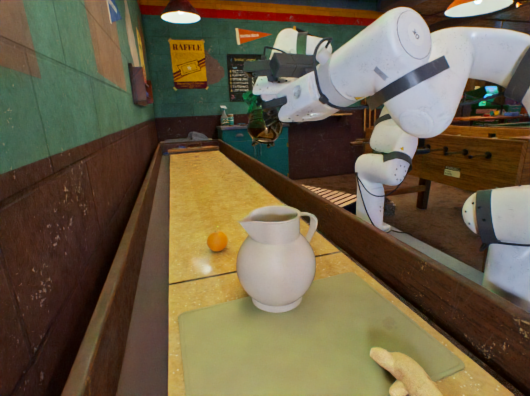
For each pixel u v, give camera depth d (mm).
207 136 4195
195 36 3839
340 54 381
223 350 442
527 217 479
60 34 639
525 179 1660
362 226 783
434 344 438
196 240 828
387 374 392
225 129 3826
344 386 378
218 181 1501
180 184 1469
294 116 496
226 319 508
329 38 450
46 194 480
